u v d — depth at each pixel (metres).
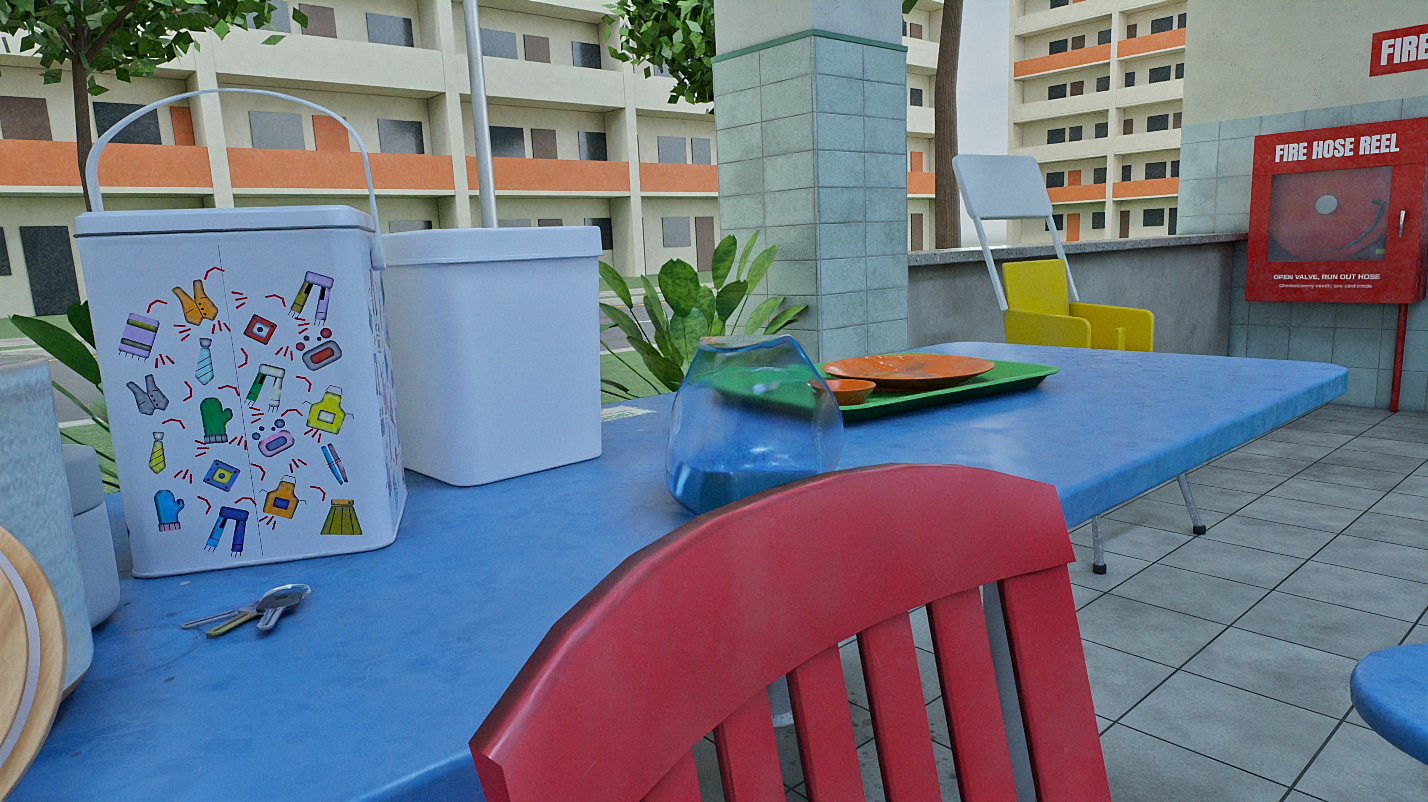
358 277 0.593
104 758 0.367
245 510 0.588
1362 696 0.944
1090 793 0.531
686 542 0.369
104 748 0.375
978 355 1.475
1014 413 0.987
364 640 0.470
